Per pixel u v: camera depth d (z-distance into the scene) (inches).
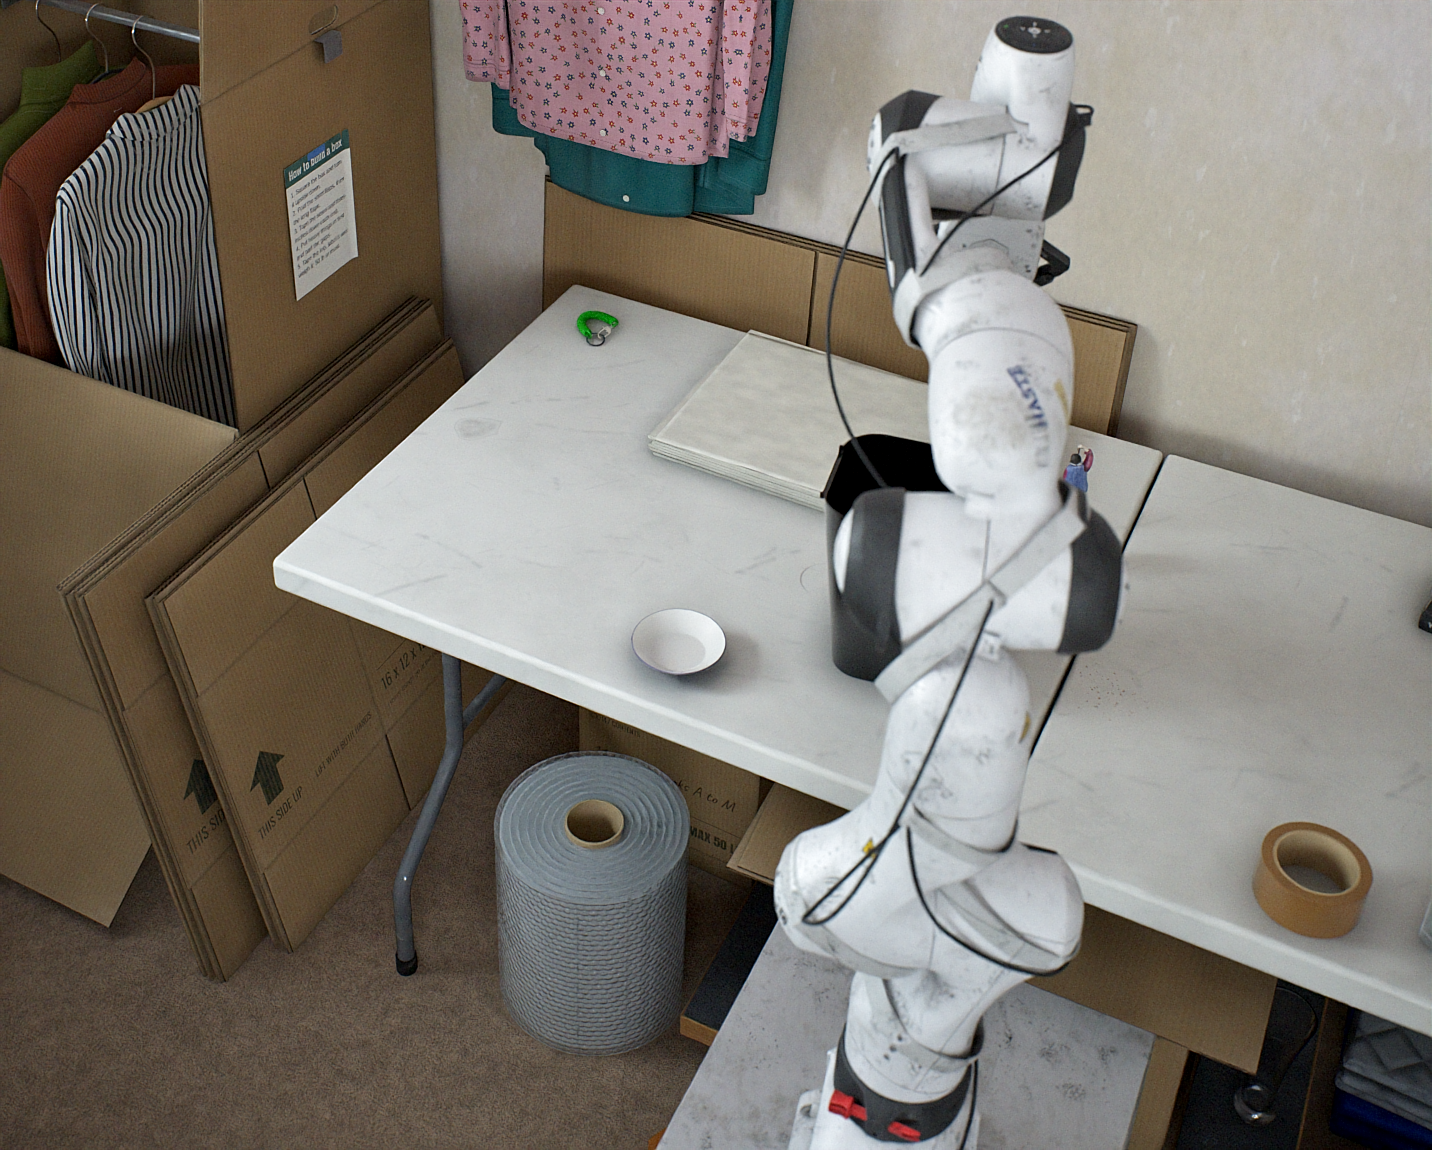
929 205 59.38
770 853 81.68
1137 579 85.79
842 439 93.22
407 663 110.04
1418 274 88.20
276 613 99.45
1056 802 73.65
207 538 96.42
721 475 92.06
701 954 102.37
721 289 106.70
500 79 102.47
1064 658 81.05
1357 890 67.62
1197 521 89.68
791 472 90.74
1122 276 95.78
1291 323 92.50
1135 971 76.41
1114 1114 67.56
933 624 52.39
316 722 102.77
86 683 108.04
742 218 105.62
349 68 101.06
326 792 103.80
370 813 107.41
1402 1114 90.91
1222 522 89.65
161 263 109.65
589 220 109.18
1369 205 87.77
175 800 95.56
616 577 85.29
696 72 96.06
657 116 98.85
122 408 103.81
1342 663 81.03
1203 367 96.00
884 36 95.86
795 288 104.24
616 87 99.45
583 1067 96.03
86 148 106.60
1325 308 91.26
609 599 83.94
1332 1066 96.83
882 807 55.23
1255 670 80.54
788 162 102.34
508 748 115.79
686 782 104.53
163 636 93.43
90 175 102.67
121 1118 93.04
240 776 97.42
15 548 109.05
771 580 85.29
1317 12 84.71
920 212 58.48
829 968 72.97
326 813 103.87
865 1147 62.06
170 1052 96.40
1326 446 94.75
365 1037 97.38
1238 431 96.77
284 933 101.34
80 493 106.13
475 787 112.89
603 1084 95.18
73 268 103.34
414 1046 96.96
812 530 88.57
